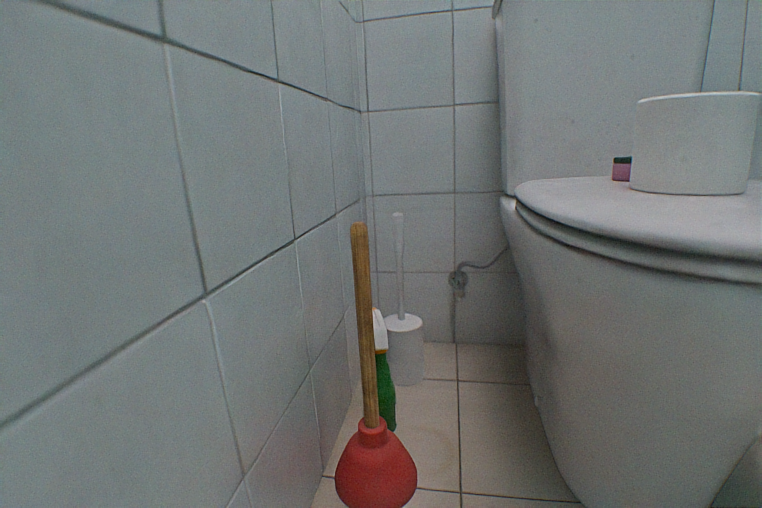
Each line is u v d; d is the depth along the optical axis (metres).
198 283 0.308
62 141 0.191
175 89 0.278
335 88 0.690
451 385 0.834
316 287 0.591
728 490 0.509
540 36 0.631
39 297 0.179
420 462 0.628
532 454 0.625
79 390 0.199
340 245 0.724
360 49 0.859
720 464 0.385
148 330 0.254
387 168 0.922
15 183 0.167
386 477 0.538
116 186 0.227
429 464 0.622
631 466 0.428
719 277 0.257
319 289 0.605
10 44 0.161
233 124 0.359
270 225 0.437
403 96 0.869
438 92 0.851
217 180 0.334
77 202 0.201
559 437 0.565
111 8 0.217
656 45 0.598
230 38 0.349
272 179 0.442
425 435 0.690
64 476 0.187
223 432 0.339
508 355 0.936
